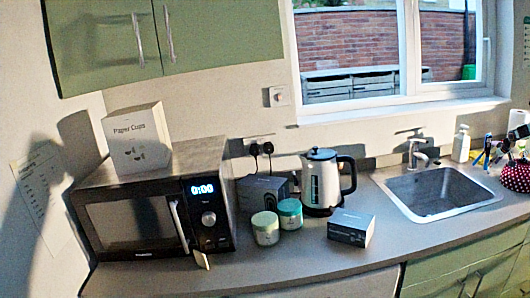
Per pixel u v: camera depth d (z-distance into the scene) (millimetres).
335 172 959
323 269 735
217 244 821
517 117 1123
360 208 992
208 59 779
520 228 800
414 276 799
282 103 1148
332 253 792
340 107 1318
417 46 1254
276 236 865
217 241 817
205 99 1124
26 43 610
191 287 722
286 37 1065
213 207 775
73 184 807
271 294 755
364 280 770
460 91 1337
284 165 1255
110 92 1074
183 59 772
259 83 1121
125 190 736
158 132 798
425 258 774
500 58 1249
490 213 803
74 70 744
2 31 512
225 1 726
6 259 469
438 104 1257
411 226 841
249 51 781
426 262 782
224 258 831
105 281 751
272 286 720
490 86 1341
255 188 1011
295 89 1271
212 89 1113
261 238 853
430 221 839
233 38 764
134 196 744
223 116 1155
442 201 1198
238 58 786
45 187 661
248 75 1106
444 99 1346
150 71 774
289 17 1156
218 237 813
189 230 796
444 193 1212
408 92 1317
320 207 973
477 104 1214
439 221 832
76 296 692
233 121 1166
